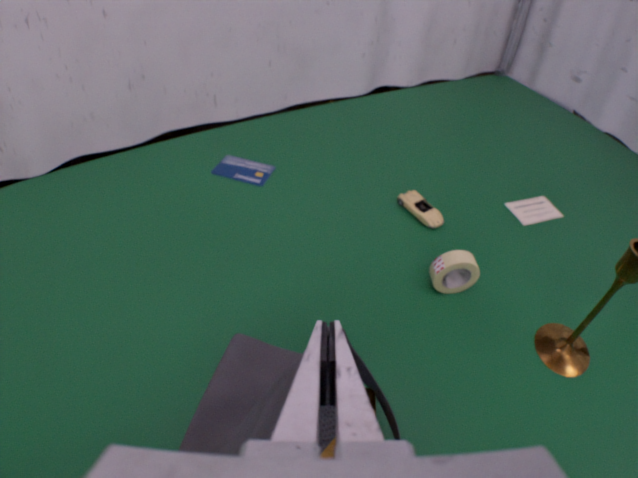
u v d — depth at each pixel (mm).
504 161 705
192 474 57
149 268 469
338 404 99
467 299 472
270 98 743
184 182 590
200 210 549
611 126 846
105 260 472
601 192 667
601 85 835
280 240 520
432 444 346
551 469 55
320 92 802
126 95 595
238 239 515
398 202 588
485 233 560
